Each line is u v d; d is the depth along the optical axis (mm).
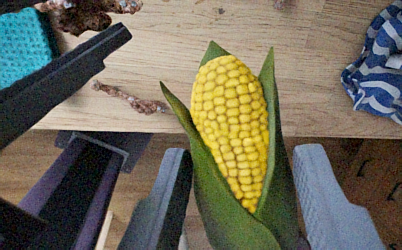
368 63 278
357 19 266
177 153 108
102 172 862
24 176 1298
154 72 257
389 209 1195
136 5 121
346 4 256
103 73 249
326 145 1554
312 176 84
